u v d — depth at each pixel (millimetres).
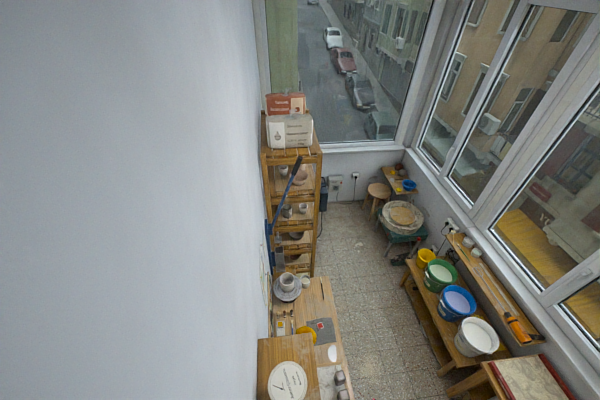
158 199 239
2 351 100
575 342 1609
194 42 393
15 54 114
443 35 2570
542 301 1798
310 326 1761
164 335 232
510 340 2043
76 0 153
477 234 2314
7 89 109
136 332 189
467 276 2472
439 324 2193
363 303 2787
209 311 371
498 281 2091
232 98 733
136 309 191
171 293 252
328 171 3558
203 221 373
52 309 123
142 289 201
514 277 1995
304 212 2136
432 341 2421
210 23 516
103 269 159
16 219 109
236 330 554
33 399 111
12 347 104
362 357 2399
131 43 211
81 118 150
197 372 306
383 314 2702
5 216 105
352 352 2430
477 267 2186
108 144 173
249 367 692
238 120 826
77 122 147
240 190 760
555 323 1739
